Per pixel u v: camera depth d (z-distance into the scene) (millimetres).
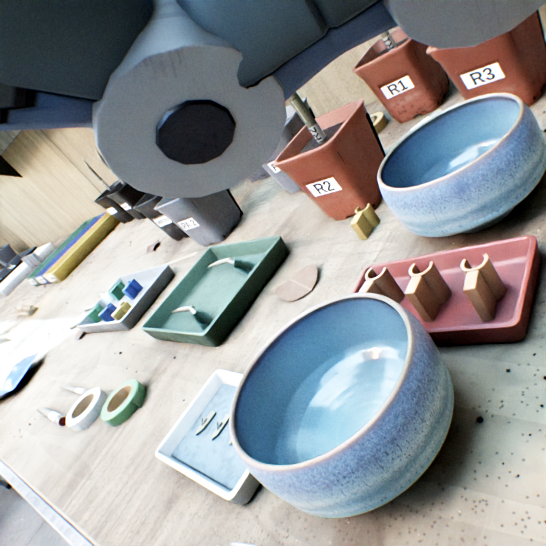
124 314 740
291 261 561
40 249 1957
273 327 480
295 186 707
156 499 395
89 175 1511
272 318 494
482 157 331
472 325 300
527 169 341
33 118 59
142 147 63
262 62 57
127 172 66
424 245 427
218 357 503
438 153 446
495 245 342
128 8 55
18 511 2439
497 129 413
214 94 60
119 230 1338
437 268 380
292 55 57
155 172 67
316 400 331
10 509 2507
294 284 514
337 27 57
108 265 1110
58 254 1472
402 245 448
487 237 384
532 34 471
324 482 229
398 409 226
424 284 343
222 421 400
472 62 480
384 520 264
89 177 1521
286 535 295
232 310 525
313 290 485
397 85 618
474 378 296
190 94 59
